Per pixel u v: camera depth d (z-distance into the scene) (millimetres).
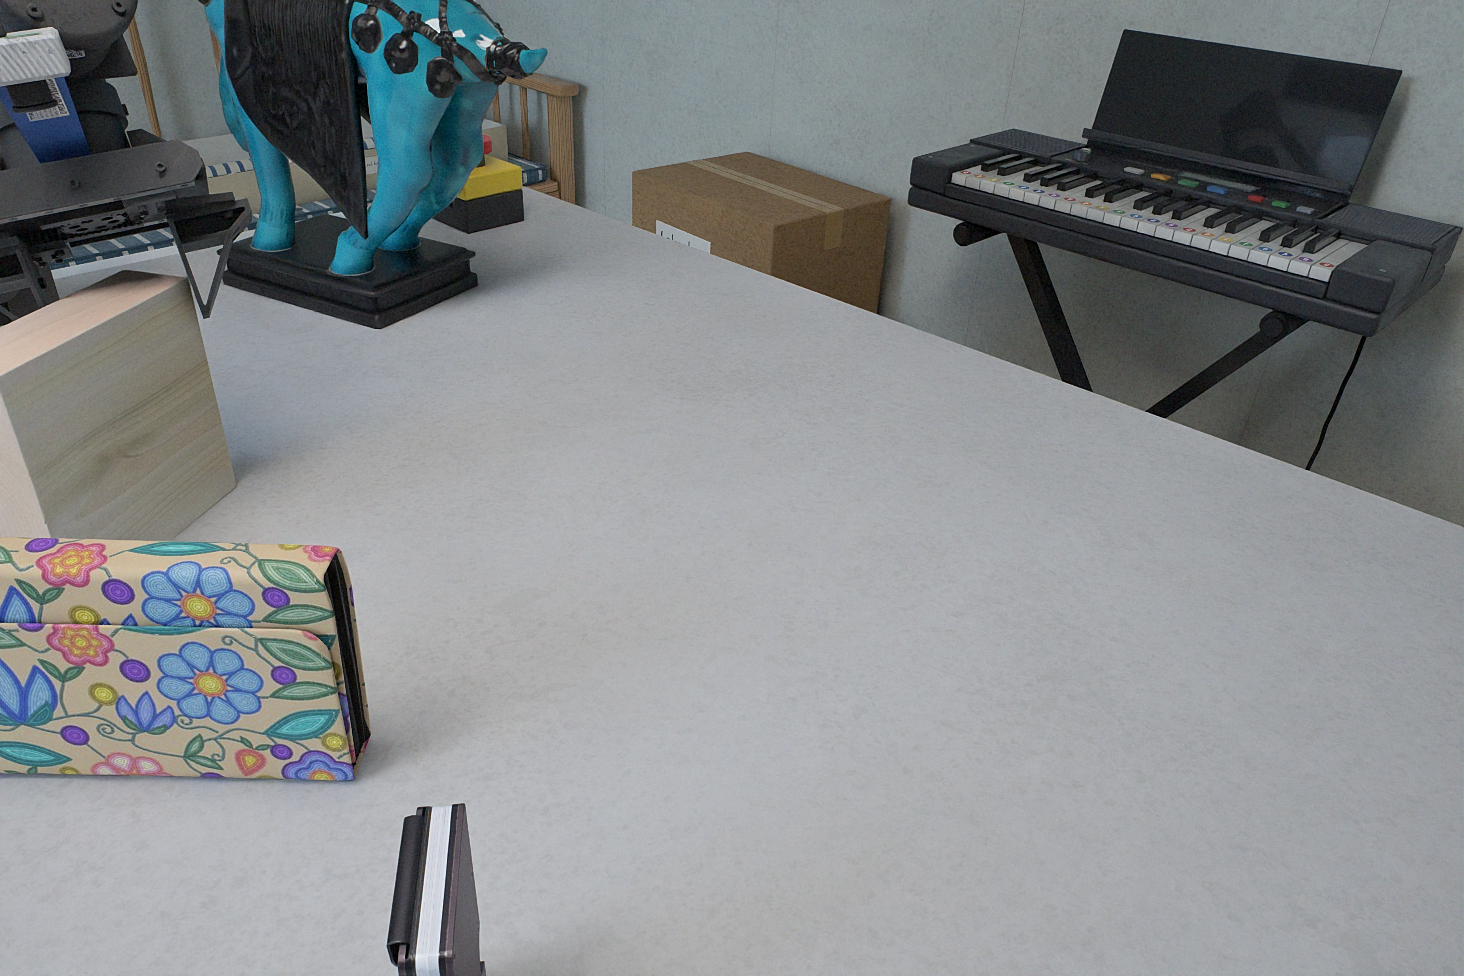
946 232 1981
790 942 378
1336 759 468
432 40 705
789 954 373
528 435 686
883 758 456
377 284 811
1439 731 486
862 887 399
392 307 828
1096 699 494
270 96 776
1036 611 550
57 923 371
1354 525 637
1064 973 372
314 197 2228
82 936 367
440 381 747
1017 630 536
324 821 414
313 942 369
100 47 473
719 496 633
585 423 703
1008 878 405
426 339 807
